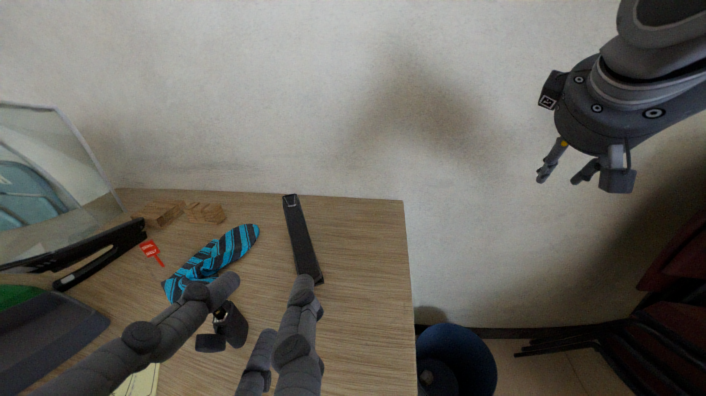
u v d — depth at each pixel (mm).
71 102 445
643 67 98
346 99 378
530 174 400
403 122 387
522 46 276
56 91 431
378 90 361
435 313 754
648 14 86
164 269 288
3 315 183
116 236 299
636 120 118
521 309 678
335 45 326
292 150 455
